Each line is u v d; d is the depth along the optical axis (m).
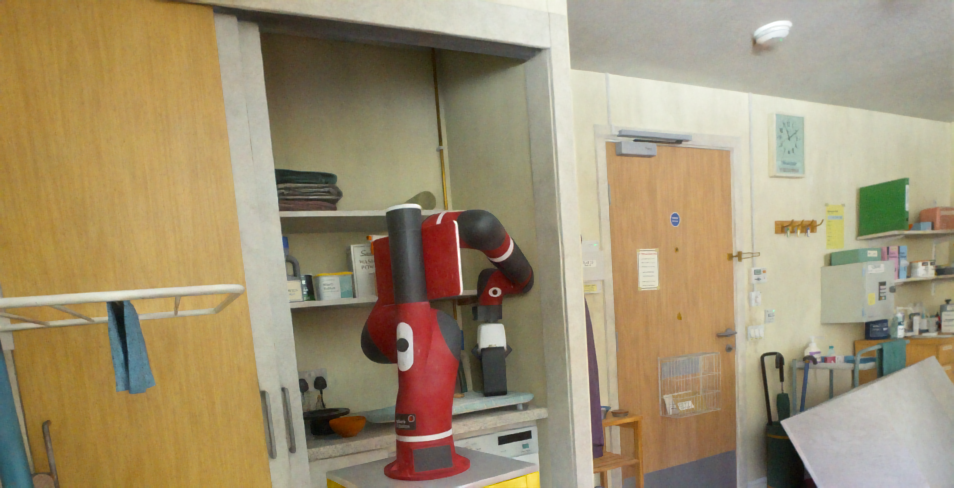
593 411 1.970
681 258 2.998
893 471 2.079
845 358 3.313
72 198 1.244
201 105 1.336
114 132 1.266
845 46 2.599
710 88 2.986
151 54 1.282
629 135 2.724
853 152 3.555
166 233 1.330
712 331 3.144
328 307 2.072
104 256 1.280
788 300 3.401
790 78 2.944
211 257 1.376
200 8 1.316
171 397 1.366
